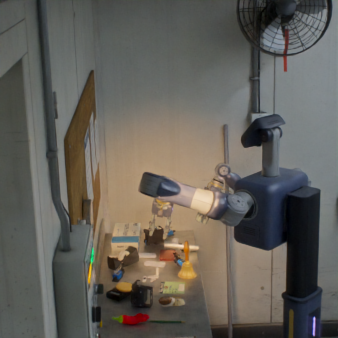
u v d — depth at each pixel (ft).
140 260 11.375
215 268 13.568
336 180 13.160
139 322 9.458
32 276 5.421
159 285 10.530
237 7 11.451
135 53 12.404
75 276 6.216
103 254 11.632
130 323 9.445
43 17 5.797
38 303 5.484
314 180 13.146
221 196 9.421
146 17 12.241
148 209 13.200
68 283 6.232
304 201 9.501
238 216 9.457
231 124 12.806
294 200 9.565
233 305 13.794
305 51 12.488
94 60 12.231
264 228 9.668
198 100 12.667
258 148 12.945
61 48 7.453
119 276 10.702
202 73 12.537
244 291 13.719
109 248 11.855
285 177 9.891
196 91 12.622
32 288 5.448
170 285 10.510
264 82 12.616
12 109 5.063
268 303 13.806
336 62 12.558
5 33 4.366
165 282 10.607
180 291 10.321
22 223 5.301
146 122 12.747
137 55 12.414
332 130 12.896
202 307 9.863
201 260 13.514
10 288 5.442
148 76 12.521
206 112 12.731
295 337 10.023
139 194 13.114
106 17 12.219
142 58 12.431
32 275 5.419
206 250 13.461
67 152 7.399
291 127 12.856
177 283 10.565
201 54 12.445
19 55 4.827
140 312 9.776
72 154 7.745
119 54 12.400
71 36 8.516
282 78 12.606
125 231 11.950
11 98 5.042
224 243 13.433
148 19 12.251
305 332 9.987
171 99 12.647
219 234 13.380
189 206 9.384
